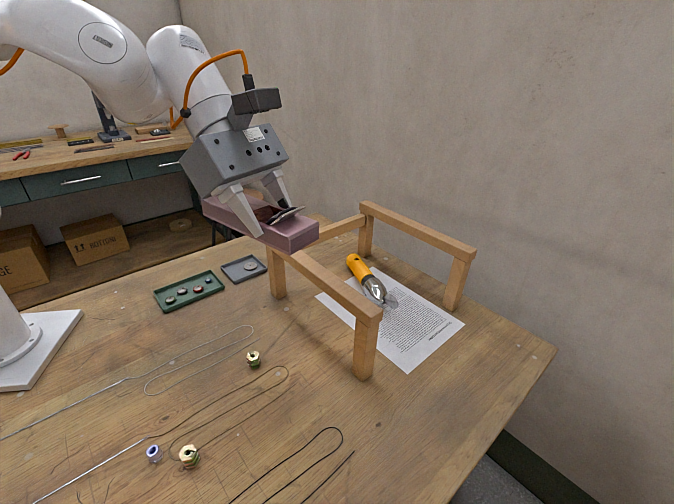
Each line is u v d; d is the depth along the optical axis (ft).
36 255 5.530
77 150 5.218
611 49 1.964
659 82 1.850
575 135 2.266
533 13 2.206
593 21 1.982
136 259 6.475
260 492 1.448
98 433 1.645
